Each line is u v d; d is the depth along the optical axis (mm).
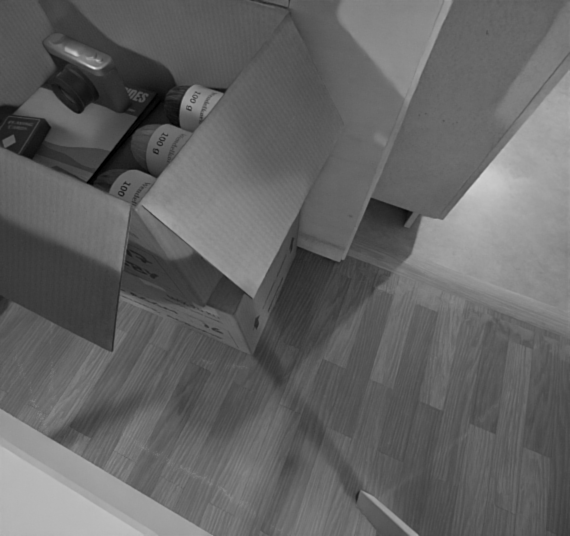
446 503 732
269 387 832
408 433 790
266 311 821
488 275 964
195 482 746
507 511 727
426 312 916
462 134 696
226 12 423
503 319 909
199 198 313
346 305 924
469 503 732
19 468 120
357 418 803
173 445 777
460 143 715
